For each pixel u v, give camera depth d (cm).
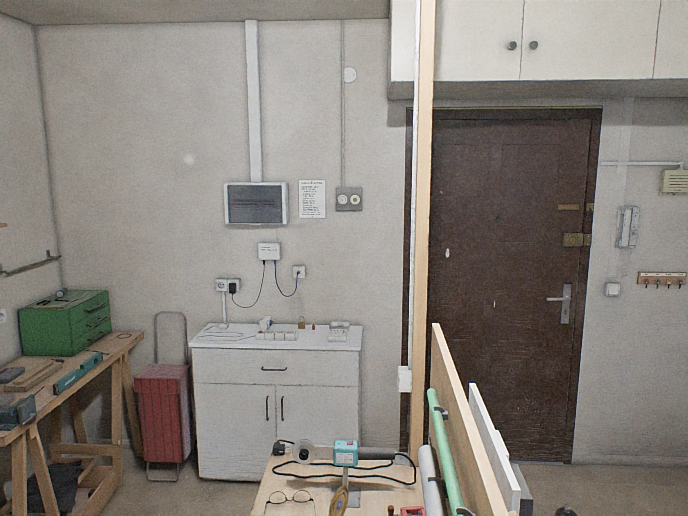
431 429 131.7
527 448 316.2
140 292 312.7
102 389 326.5
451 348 307.0
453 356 307.9
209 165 295.7
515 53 209.9
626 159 280.7
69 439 324.3
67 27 286.3
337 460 156.7
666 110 274.8
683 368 300.3
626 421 308.5
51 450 295.5
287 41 280.4
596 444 312.5
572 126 279.6
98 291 306.4
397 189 291.5
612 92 253.2
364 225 296.5
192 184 298.4
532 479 301.1
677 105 274.0
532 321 301.2
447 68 212.6
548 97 274.4
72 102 293.9
